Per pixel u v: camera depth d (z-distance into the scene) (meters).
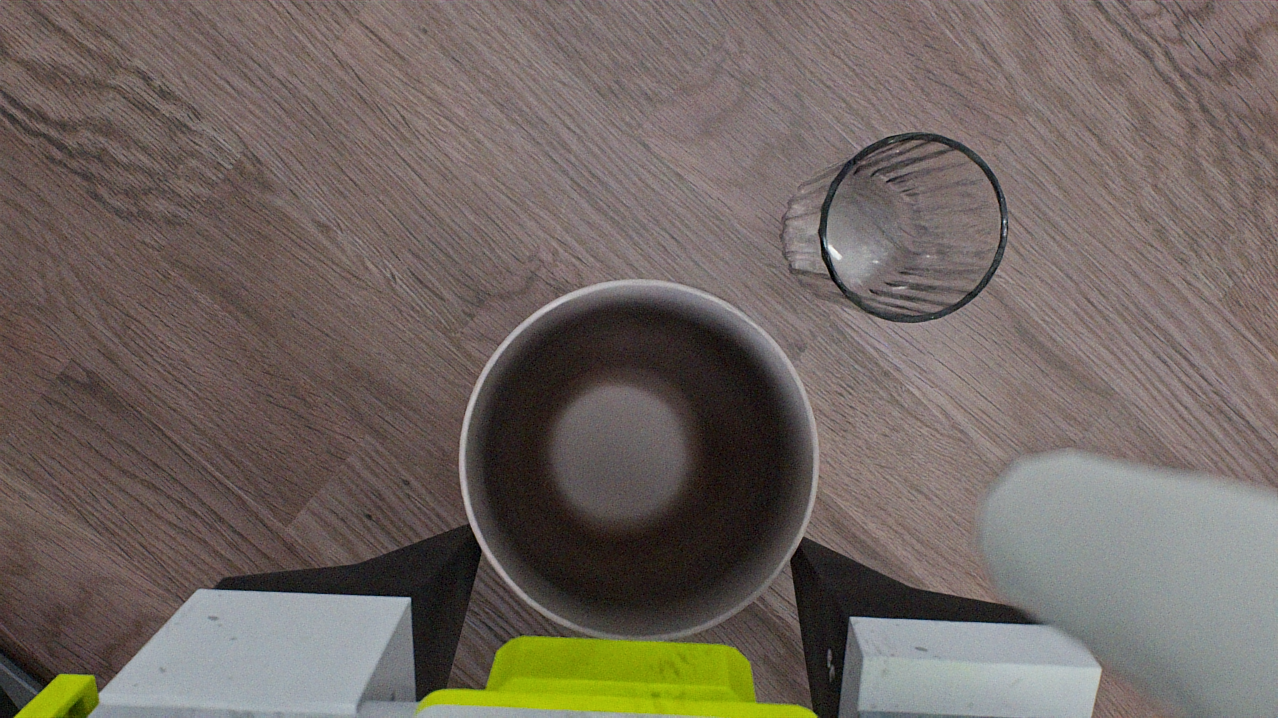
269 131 0.390
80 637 0.421
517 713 0.108
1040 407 0.408
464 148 0.391
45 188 0.393
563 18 0.384
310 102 0.388
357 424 0.408
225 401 0.406
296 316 0.401
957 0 0.384
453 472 0.411
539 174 0.393
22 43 0.385
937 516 0.415
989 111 0.390
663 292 0.195
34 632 0.421
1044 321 0.403
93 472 0.410
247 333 0.402
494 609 0.420
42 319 0.401
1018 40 0.386
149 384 0.405
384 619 0.143
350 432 0.408
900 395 0.407
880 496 0.414
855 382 0.406
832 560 0.186
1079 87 0.389
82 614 0.420
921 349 0.404
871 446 0.410
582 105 0.389
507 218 0.396
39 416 0.407
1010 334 0.404
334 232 0.396
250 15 0.383
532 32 0.385
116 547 0.415
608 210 0.395
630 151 0.392
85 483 0.411
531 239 0.397
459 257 0.398
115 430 0.408
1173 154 0.393
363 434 0.409
